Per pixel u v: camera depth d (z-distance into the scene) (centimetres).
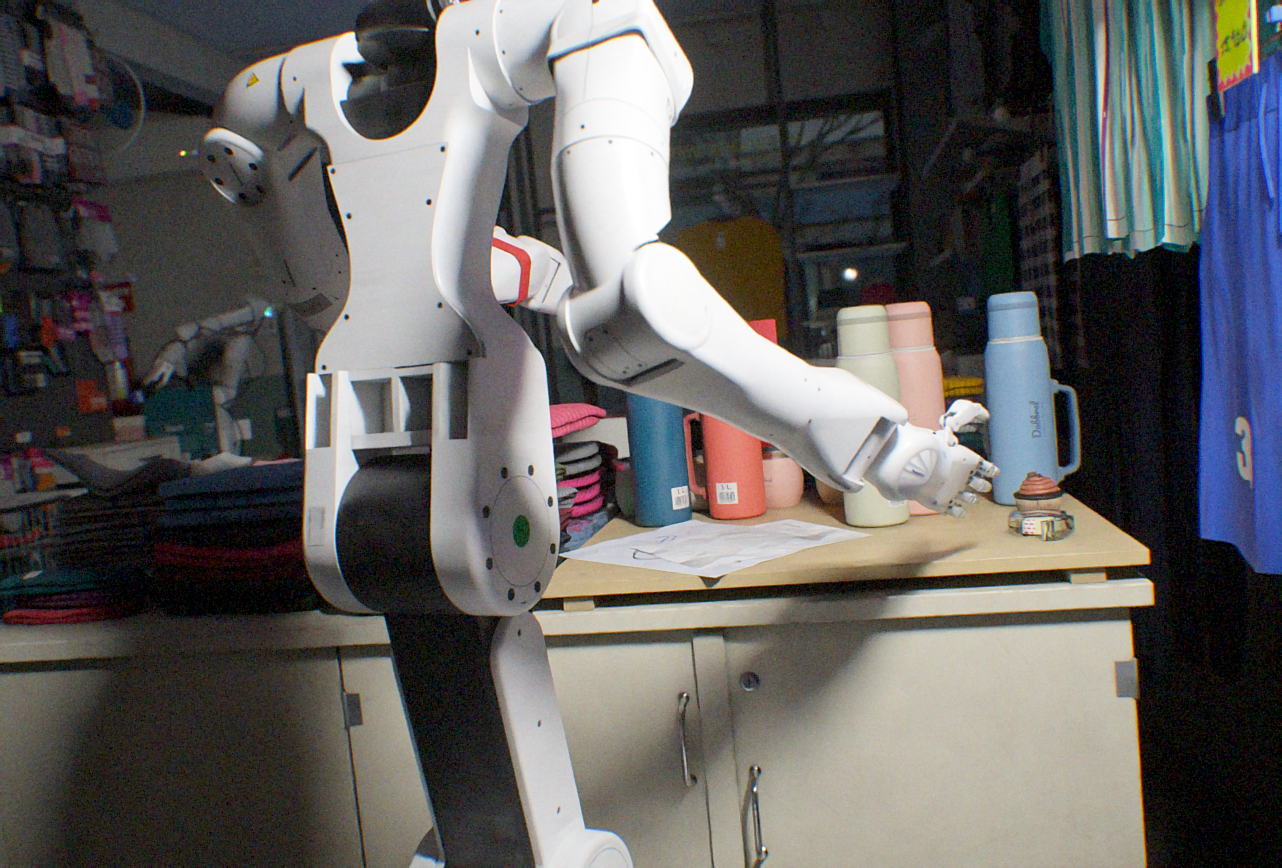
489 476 95.2
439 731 105.7
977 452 234.4
